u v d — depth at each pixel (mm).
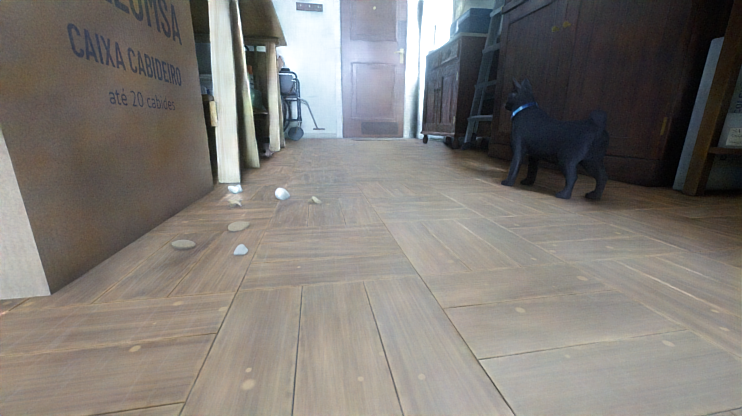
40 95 321
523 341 260
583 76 1141
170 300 316
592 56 1101
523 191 854
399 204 703
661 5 878
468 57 2155
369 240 483
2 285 312
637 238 501
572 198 776
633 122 968
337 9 3545
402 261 411
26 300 316
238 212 631
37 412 193
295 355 242
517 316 294
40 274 316
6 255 306
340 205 692
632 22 959
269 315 292
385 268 390
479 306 310
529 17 1410
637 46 947
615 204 718
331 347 251
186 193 667
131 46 486
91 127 392
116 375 222
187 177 676
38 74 319
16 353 242
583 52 1136
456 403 202
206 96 906
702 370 231
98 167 401
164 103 586
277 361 236
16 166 292
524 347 253
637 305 314
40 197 316
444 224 564
